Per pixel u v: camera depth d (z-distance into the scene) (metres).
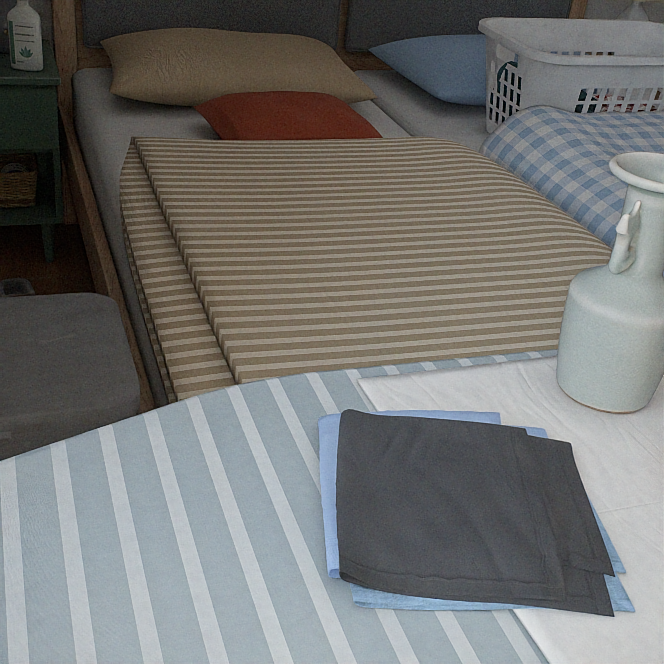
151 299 1.354
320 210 1.635
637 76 2.237
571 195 1.840
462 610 0.511
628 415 0.687
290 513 0.565
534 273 1.501
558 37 2.499
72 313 1.348
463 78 2.556
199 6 2.737
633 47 2.576
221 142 1.876
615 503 0.599
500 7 3.017
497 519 0.553
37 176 2.655
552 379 0.718
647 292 0.648
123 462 0.592
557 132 1.989
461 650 0.487
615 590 0.530
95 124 2.311
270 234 1.528
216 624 0.487
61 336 1.292
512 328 1.338
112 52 2.533
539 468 0.605
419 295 1.399
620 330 0.645
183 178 1.687
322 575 0.524
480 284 1.450
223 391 0.669
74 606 0.489
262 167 1.782
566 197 1.848
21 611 0.484
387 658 0.478
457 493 0.571
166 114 2.378
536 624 0.504
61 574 0.507
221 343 1.243
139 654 0.467
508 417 0.670
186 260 1.432
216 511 0.561
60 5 2.655
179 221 1.526
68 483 0.571
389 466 0.591
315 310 1.327
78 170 2.368
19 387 1.181
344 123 2.110
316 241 1.525
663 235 0.633
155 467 0.591
